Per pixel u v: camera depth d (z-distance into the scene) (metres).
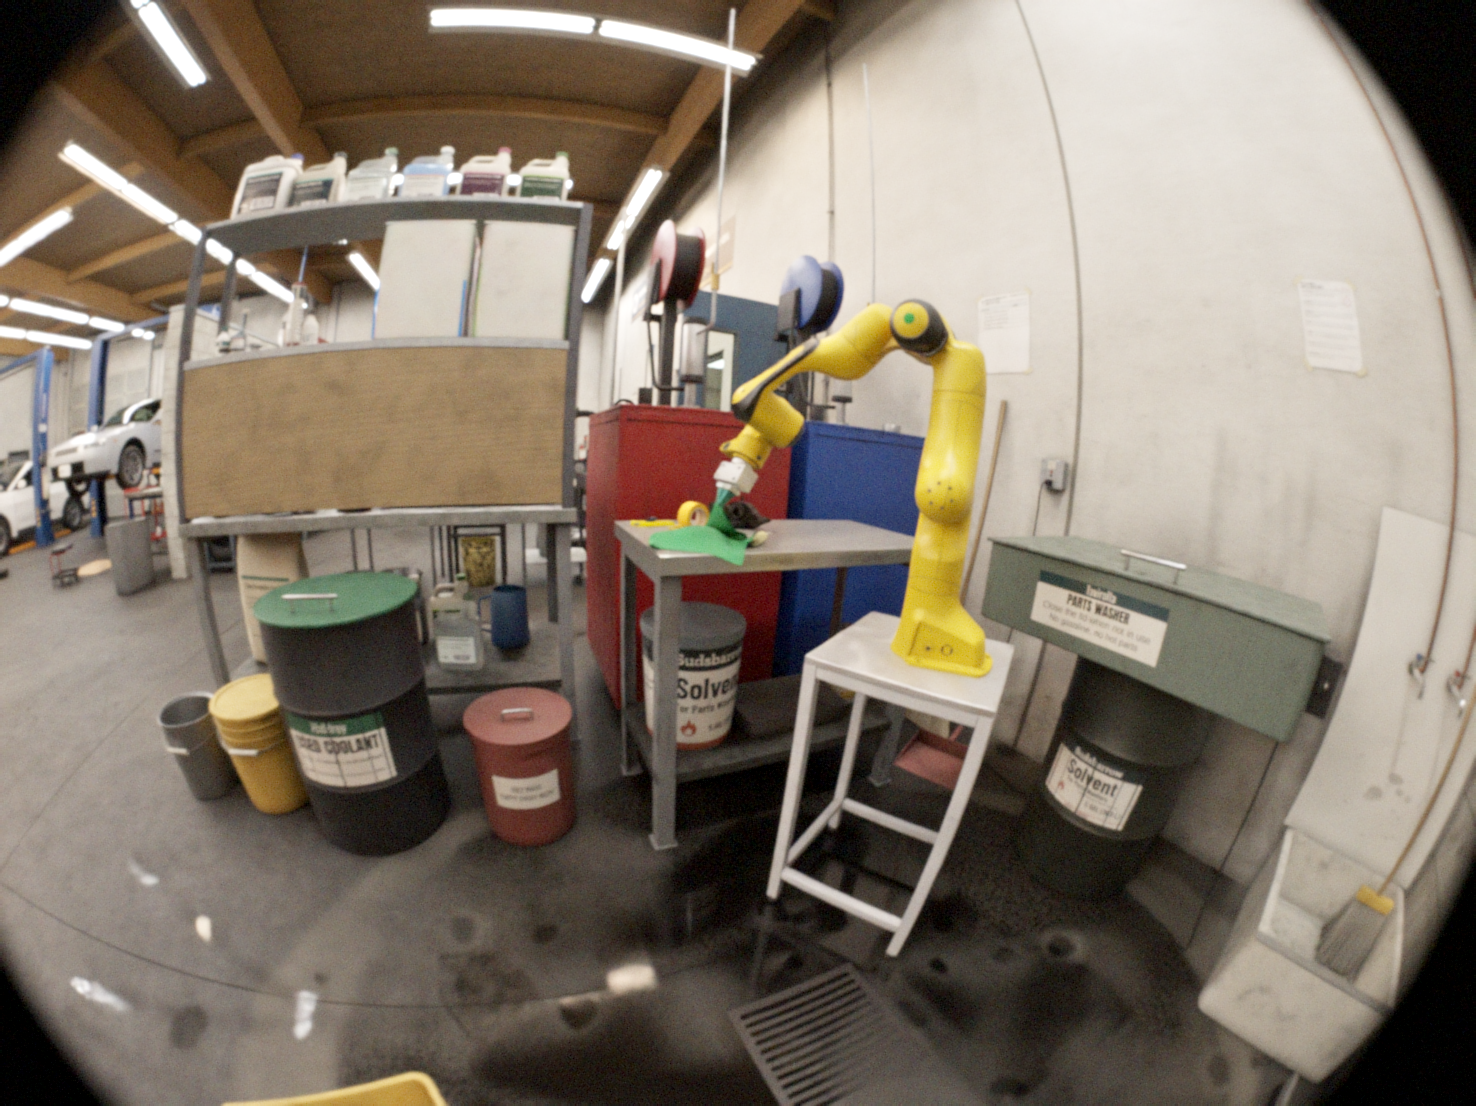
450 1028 0.592
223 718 0.891
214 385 0.965
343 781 0.941
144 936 0.351
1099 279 1.245
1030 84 1.174
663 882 1.127
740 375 2.902
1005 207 1.543
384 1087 0.269
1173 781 0.791
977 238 1.728
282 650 0.845
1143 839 0.833
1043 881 1.006
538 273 1.341
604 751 1.718
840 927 0.978
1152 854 0.983
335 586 1.089
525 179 1.310
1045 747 1.593
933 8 1.411
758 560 1.124
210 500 1.037
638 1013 0.728
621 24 2.000
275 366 1.056
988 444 1.868
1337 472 0.556
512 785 1.132
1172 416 1.095
